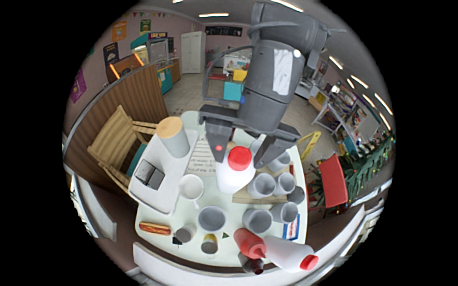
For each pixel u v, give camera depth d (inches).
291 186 11.33
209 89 94.90
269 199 12.59
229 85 30.23
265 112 3.38
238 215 10.94
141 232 5.84
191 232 6.87
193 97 81.40
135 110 20.10
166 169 12.79
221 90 95.72
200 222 7.84
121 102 13.57
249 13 47.05
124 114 13.71
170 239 6.99
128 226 8.02
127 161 19.19
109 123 9.53
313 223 27.09
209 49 155.67
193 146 15.38
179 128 10.77
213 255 6.65
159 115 33.75
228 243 8.17
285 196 12.90
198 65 124.35
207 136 5.25
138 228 6.04
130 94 15.94
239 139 19.09
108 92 7.88
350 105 50.18
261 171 15.44
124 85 12.38
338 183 12.57
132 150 21.51
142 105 22.64
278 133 4.72
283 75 2.32
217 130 4.59
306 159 53.99
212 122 4.49
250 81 3.10
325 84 149.97
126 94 14.42
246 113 3.82
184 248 6.61
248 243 5.36
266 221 8.84
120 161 13.92
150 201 9.23
